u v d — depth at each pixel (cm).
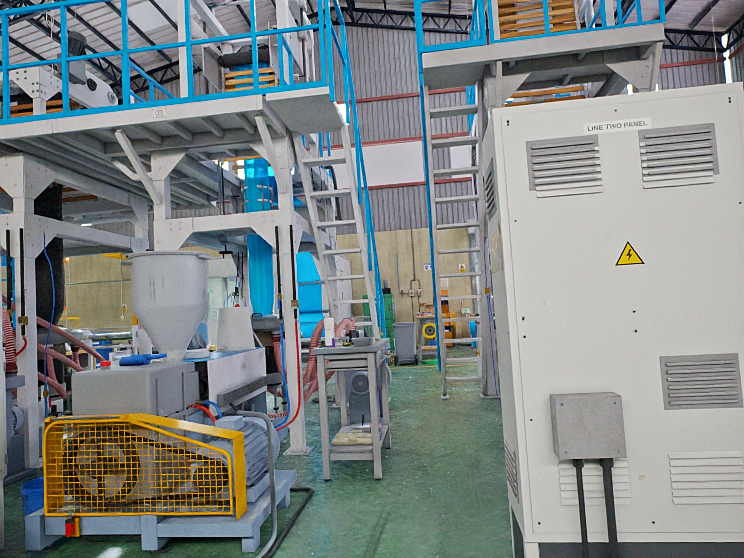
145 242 566.1
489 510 260.8
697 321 148.7
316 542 236.4
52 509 244.1
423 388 662.6
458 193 1398.4
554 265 154.8
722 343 147.5
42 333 473.6
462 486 297.5
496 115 159.8
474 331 716.1
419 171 1414.8
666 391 148.6
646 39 364.2
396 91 1437.8
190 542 244.6
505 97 404.2
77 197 535.4
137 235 564.2
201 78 1515.1
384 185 1416.3
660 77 1346.6
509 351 158.4
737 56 1289.5
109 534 258.8
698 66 1333.7
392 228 1417.3
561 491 151.2
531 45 374.6
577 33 370.8
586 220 154.2
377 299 539.0
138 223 564.8
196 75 1517.7
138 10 1284.5
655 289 150.7
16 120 371.7
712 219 149.6
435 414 499.4
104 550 241.6
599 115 155.3
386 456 367.4
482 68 407.0
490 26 379.9
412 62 1434.0
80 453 254.6
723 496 145.4
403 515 261.1
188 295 305.4
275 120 375.7
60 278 503.7
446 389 643.7
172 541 246.9
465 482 303.9
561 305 153.9
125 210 574.7
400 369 882.8
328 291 503.0
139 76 1526.3
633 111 154.1
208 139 408.0
